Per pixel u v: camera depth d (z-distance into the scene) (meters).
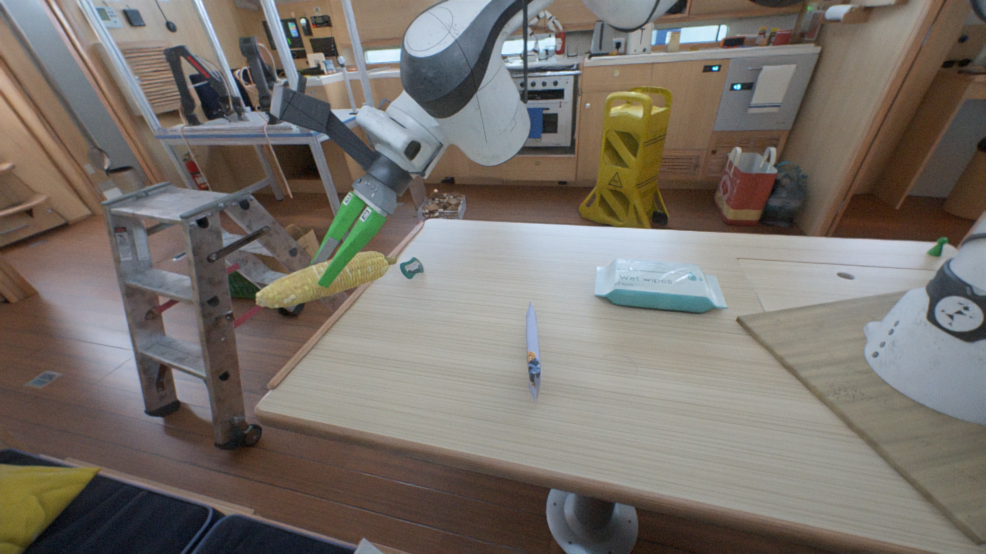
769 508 0.363
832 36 2.151
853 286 0.631
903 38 1.632
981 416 0.403
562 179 2.999
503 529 1.032
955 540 0.333
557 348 0.559
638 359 0.530
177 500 0.723
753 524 0.357
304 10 3.375
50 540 0.669
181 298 1.140
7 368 1.730
